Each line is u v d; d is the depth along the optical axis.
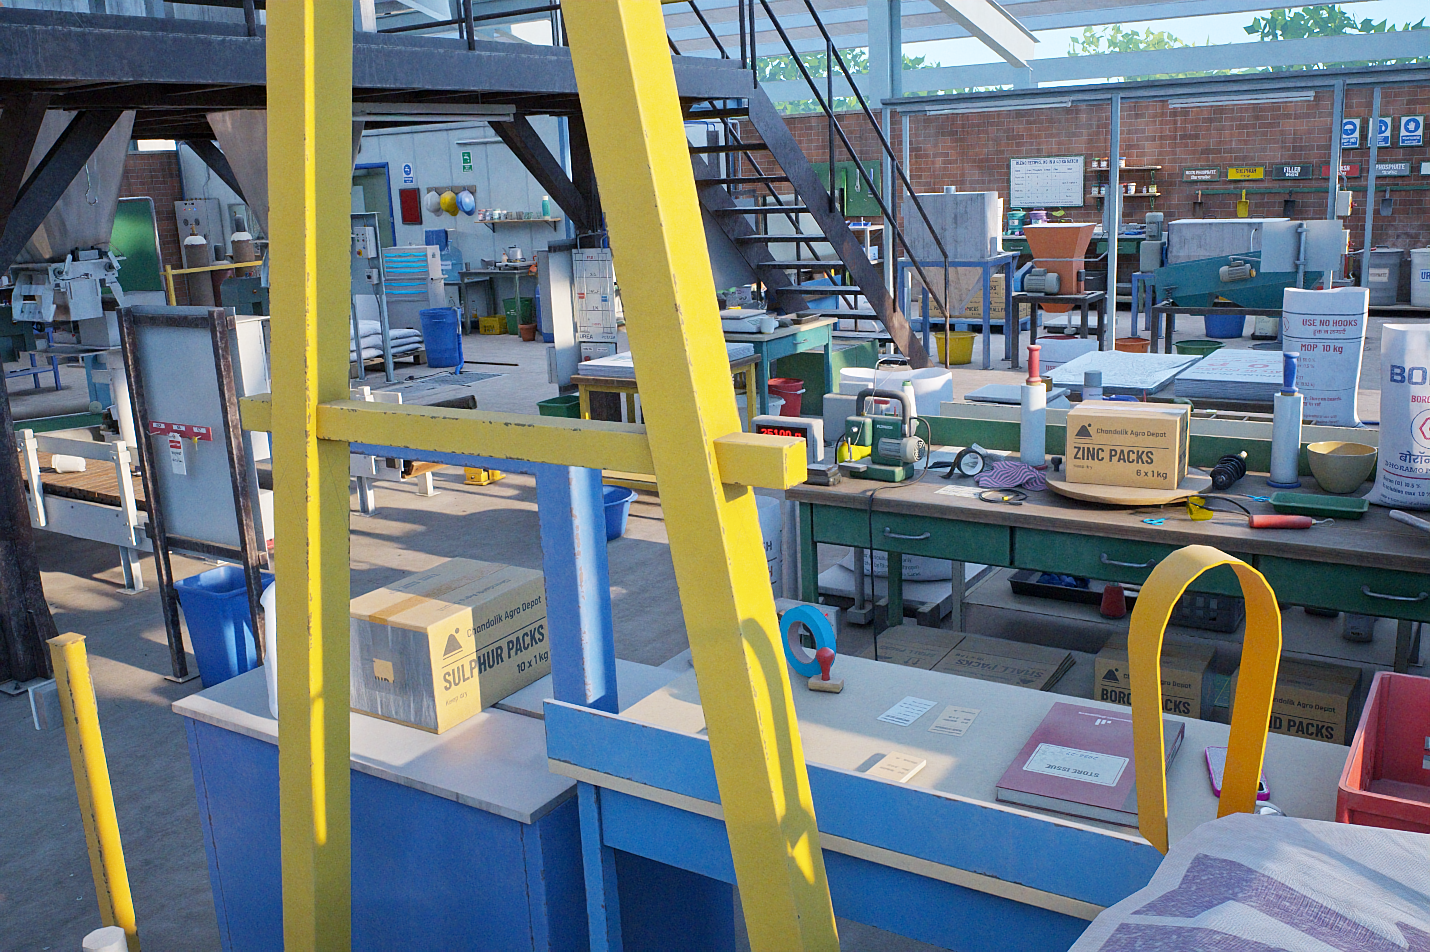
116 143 6.024
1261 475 3.764
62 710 2.609
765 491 7.288
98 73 3.840
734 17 21.430
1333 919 0.884
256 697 2.634
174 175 18.196
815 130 16.626
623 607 5.471
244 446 4.441
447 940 2.331
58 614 5.722
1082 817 1.767
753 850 1.526
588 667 2.326
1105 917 0.967
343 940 2.147
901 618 4.555
